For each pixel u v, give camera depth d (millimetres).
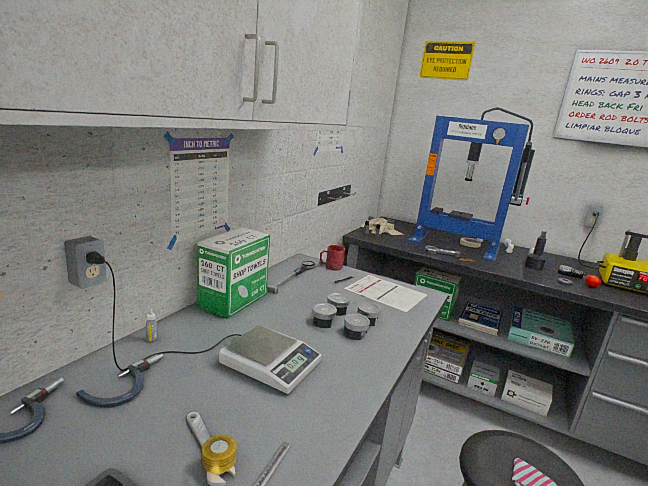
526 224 2509
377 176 2784
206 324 1289
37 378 977
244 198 1534
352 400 1018
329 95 1262
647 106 2099
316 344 1245
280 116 1059
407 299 1624
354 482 1247
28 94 541
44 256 929
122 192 1068
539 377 2527
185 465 789
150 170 1129
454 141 2590
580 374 2166
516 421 2341
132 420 883
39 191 886
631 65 2090
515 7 2270
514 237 2559
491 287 2645
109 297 1110
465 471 1164
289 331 1301
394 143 2774
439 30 2477
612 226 2303
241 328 1288
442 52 2495
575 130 2268
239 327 1293
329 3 1137
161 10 684
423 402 2416
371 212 2853
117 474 721
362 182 2565
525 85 2336
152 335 1161
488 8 2331
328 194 2157
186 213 1285
